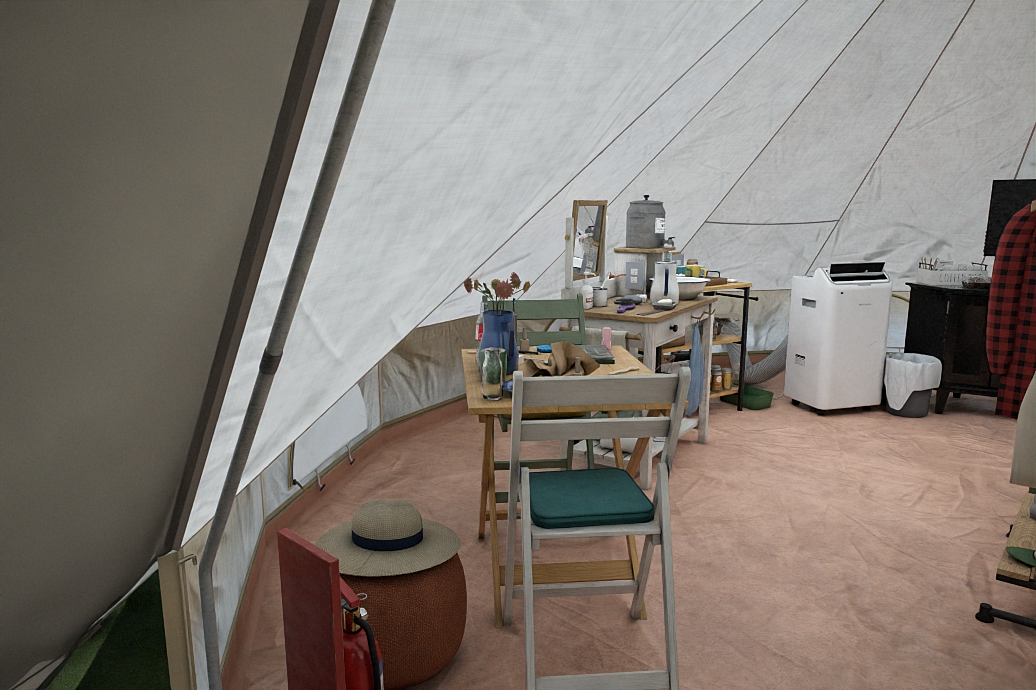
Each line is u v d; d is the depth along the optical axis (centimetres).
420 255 137.2
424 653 189.6
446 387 426.1
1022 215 217.6
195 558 154.0
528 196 154.4
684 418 391.6
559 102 134.8
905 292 542.6
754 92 360.0
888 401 436.4
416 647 188.1
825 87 378.2
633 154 353.8
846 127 405.2
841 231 491.9
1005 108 392.0
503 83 117.9
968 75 377.2
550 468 353.4
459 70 108.6
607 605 234.9
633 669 203.1
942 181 441.3
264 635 219.6
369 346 148.5
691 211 443.2
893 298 544.5
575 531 183.6
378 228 121.7
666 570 183.0
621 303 347.7
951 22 352.7
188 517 142.3
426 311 157.4
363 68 87.7
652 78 159.7
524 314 301.6
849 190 456.8
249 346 119.0
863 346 429.3
